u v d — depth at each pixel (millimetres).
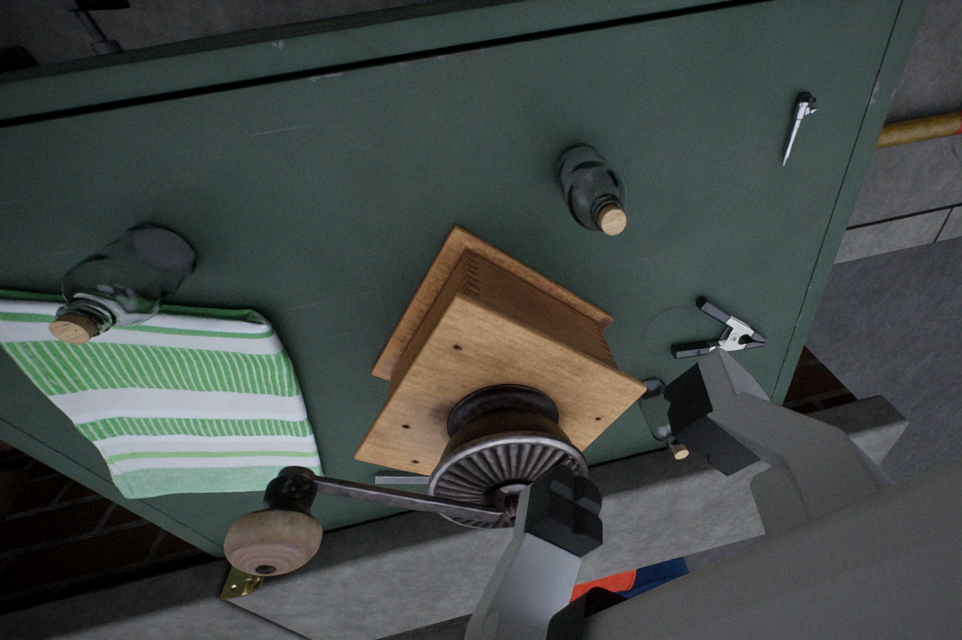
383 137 272
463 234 316
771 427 60
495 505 258
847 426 580
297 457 438
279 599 534
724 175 339
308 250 310
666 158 320
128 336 305
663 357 468
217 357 336
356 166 280
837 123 330
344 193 289
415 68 252
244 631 573
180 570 536
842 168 357
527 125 285
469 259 315
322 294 335
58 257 279
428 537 530
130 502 444
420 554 533
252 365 349
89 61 340
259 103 248
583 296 390
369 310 353
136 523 625
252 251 302
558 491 104
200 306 321
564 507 101
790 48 287
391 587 578
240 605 524
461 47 290
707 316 440
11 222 261
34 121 234
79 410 339
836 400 646
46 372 308
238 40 295
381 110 262
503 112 277
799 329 484
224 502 476
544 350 284
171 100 239
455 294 245
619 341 438
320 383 393
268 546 163
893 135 1162
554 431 274
